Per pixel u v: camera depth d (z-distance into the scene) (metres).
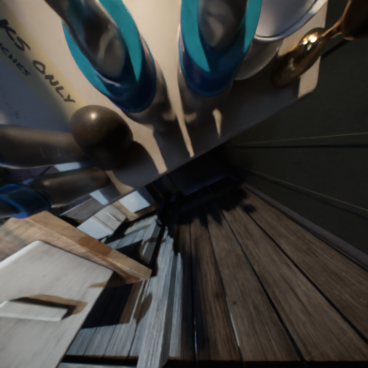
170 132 0.145
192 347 0.254
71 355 0.367
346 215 0.221
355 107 0.149
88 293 0.277
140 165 0.171
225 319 0.267
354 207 0.201
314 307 0.219
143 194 0.860
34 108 0.127
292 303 0.237
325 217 0.268
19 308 0.184
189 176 1.068
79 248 0.276
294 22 0.063
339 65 0.145
